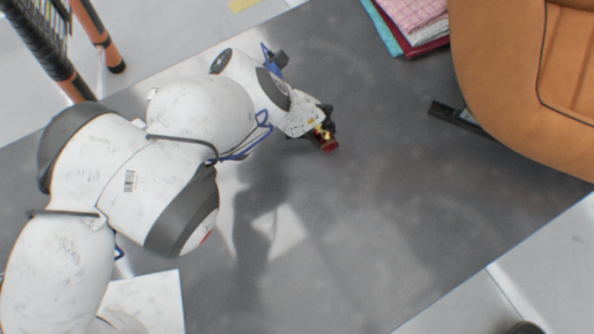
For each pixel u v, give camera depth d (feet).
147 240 1.637
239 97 2.023
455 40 2.951
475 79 3.104
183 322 3.276
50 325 1.694
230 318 3.329
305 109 3.376
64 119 1.654
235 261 3.478
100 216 1.635
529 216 3.679
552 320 5.836
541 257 6.125
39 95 6.767
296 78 4.075
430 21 4.141
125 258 3.461
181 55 7.092
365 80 4.089
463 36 2.861
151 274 3.389
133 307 3.301
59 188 1.649
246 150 2.512
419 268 3.502
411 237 3.587
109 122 1.700
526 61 2.836
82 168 1.618
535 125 3.243
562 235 6.243
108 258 1.656
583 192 3.768
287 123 3.452
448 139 3.904
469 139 3.910
